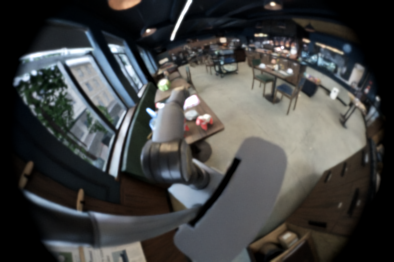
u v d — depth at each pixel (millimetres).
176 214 197
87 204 154
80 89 357
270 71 1112
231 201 86
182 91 327
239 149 127
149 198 731
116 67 868
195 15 1757
